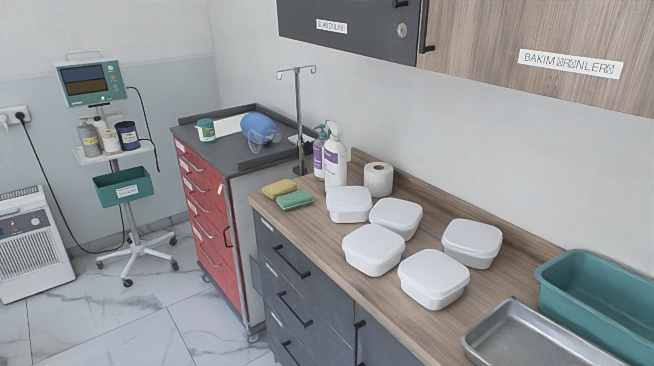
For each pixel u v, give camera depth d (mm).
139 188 2290
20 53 2191
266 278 1674
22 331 2186
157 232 2954
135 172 2407
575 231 1085
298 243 1293
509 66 757
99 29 2344
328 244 1257
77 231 2669
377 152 1653
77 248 2703
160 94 2648
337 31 1128
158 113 2684
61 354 2049
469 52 815
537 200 1146
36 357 2039
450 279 1006
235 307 2047
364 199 1353
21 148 2341
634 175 940
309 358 1530
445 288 980
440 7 841
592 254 1034
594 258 1026
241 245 1772
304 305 1427
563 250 1114
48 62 2269
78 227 2663
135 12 2412
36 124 2338
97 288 2455
